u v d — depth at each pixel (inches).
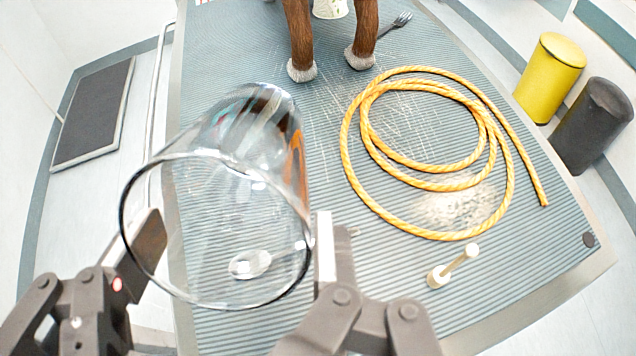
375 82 18.76
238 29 24.27
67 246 50.66
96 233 51.99
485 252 12.86
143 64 81.05
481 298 11.76
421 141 16.52
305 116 18.07
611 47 38.93
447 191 14.53
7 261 40.99
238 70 21.03
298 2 14.48
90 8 66.26
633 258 39.37
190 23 26.00
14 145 49.67
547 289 11.57
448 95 17.90
